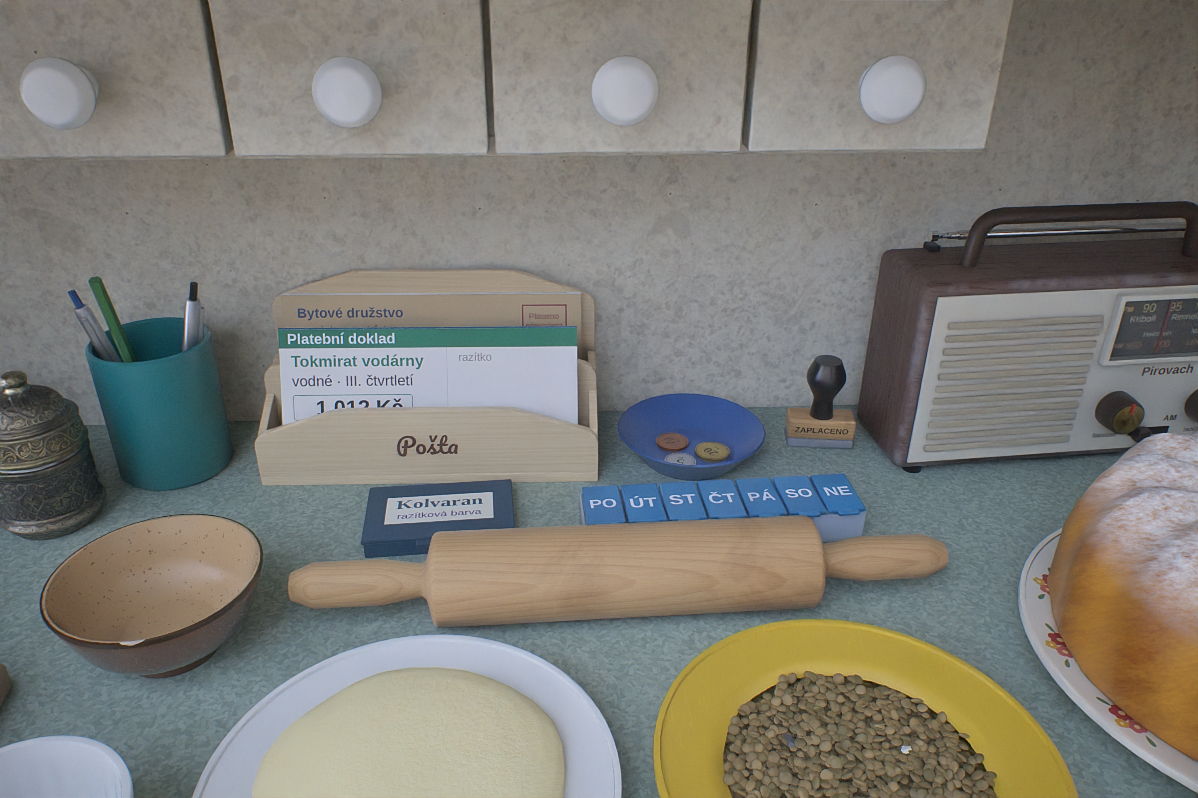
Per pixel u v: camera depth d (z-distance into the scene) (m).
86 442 0.613
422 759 0.411
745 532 0.531
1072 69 0.663
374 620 0.542
